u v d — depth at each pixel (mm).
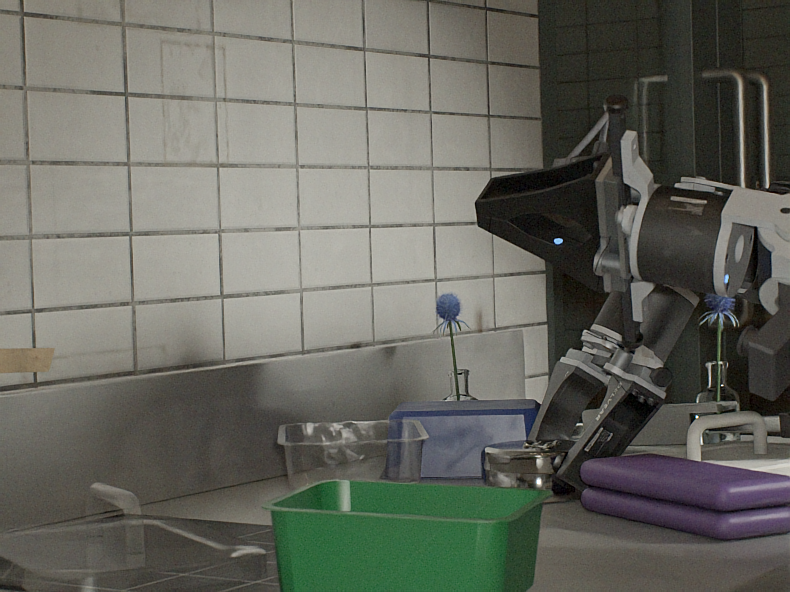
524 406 1423
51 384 1286
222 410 1387
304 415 1470
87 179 1316
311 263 1532
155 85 1375
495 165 1771
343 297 1568
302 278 1522
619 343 1294
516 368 1739
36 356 1274
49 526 1234
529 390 1822
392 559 906
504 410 1407
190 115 1408
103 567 1058
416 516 897
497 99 1775
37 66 1276
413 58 1657
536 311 1834
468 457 1405
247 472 1411
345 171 1572
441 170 1694
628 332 1133
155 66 1376
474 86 1741
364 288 1594
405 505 996
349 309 1575
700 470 1151
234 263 1450
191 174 1408
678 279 1055
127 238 1350
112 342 1336
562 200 1075
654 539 1115
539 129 1840
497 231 1114
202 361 1418
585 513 1221
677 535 1126
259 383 1423
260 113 1477
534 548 955
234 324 1450
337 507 1006
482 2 1753
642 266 1060
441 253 1693
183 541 1139
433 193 1683
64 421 1251
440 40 1693
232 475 1396
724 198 1052
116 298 1340
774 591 1004
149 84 1370
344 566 915
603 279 1102
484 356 1692
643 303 1115
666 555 1061
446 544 896
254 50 1471
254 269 1470
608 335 1287
